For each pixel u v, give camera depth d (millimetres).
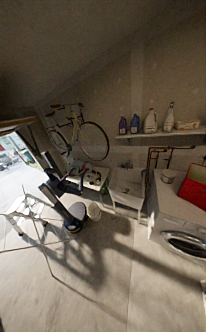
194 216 639
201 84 669
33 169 4546
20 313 911
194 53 608
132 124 980
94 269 1089
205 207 631
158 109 902
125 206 1723
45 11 421
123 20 580
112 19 554
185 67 664
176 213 687
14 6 370
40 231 1668
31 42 555
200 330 652
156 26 625
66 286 1015
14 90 1077
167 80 754
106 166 1863
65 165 2928
